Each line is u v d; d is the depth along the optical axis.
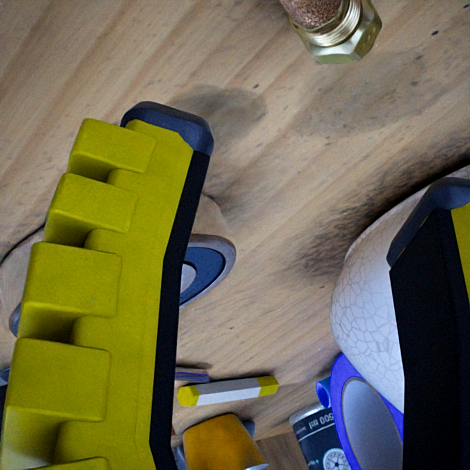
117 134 0.128
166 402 0.110
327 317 0.484
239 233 0.314
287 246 0.347
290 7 0.171
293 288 0.405
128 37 0.183
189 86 0.210
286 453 0.973
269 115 0.239
